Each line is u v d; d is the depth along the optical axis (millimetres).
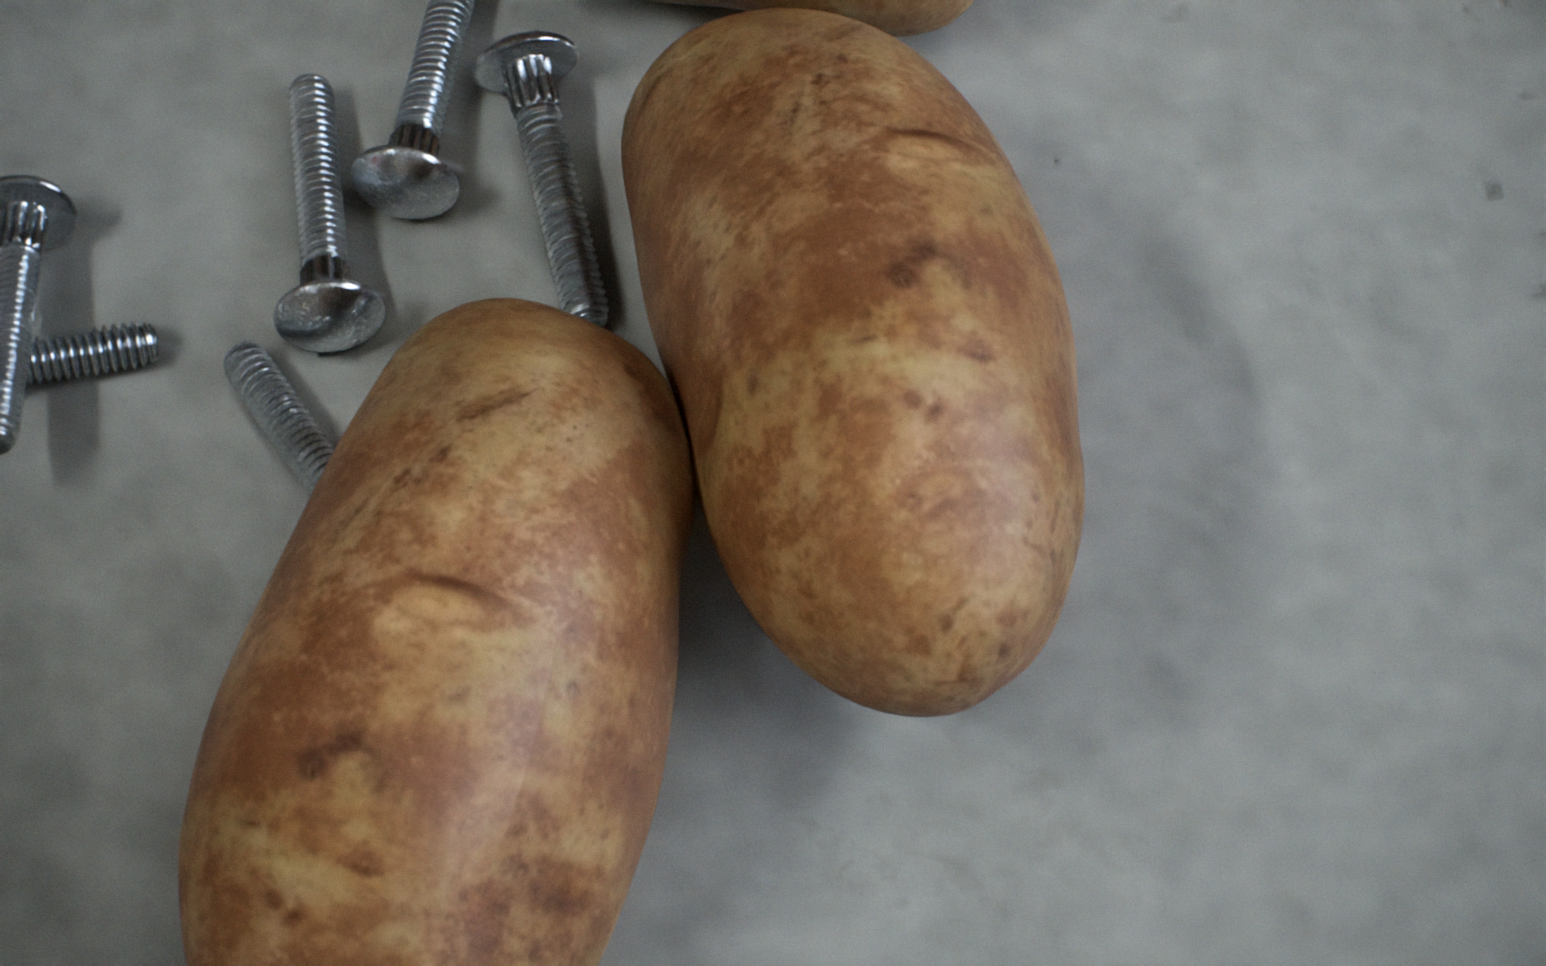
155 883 498
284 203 545
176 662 512
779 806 504
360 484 465
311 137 542
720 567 520
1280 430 530
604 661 460
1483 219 546
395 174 533
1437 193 548
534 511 460
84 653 512
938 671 467
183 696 510
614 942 495
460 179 547
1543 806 505
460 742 447
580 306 532
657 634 473
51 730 507
